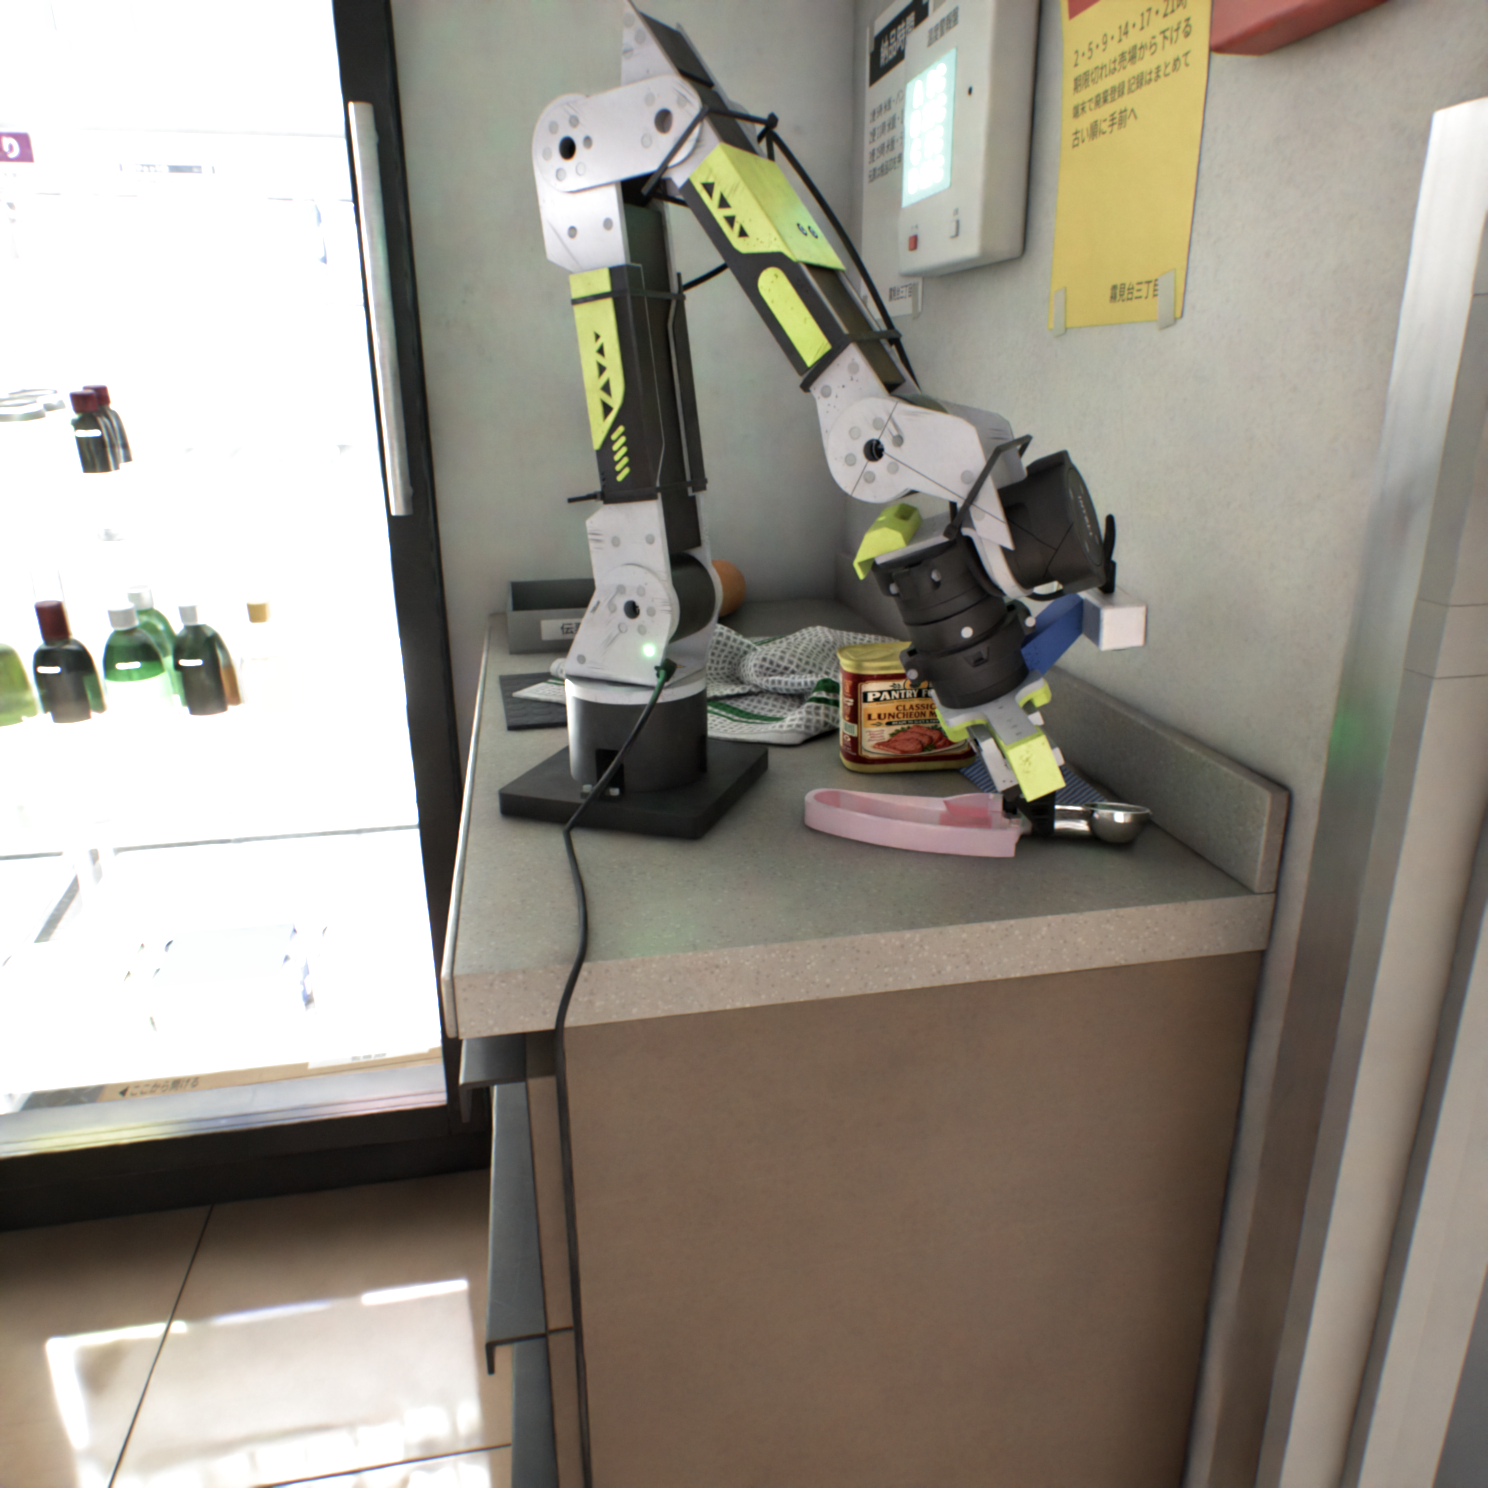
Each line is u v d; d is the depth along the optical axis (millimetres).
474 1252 1450
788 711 932
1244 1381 673
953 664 619
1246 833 613
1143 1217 666
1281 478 590
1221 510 642
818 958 568
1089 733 781
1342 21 526
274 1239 1474
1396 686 518
